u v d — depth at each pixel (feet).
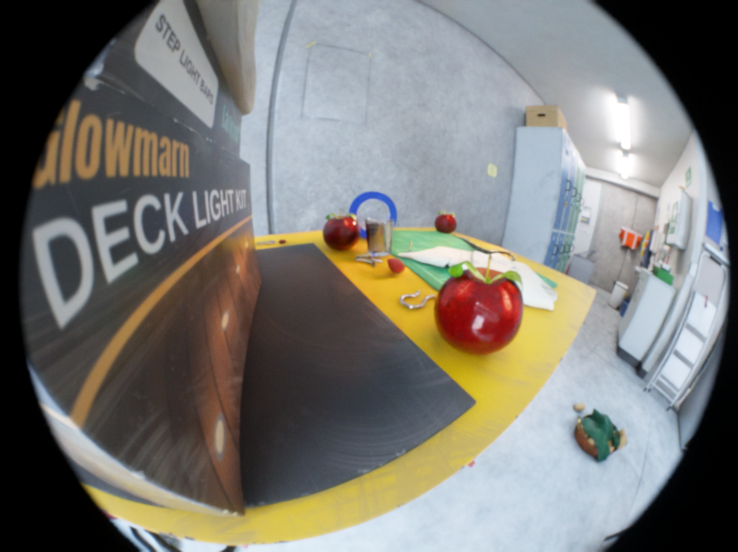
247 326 0.493
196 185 0.223
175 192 0.166
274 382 0.378
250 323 0.530
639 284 3.282
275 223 2.725
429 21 1.857
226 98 0.301
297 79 1.888
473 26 1.912
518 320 0.413
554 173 3.451
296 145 2.368
